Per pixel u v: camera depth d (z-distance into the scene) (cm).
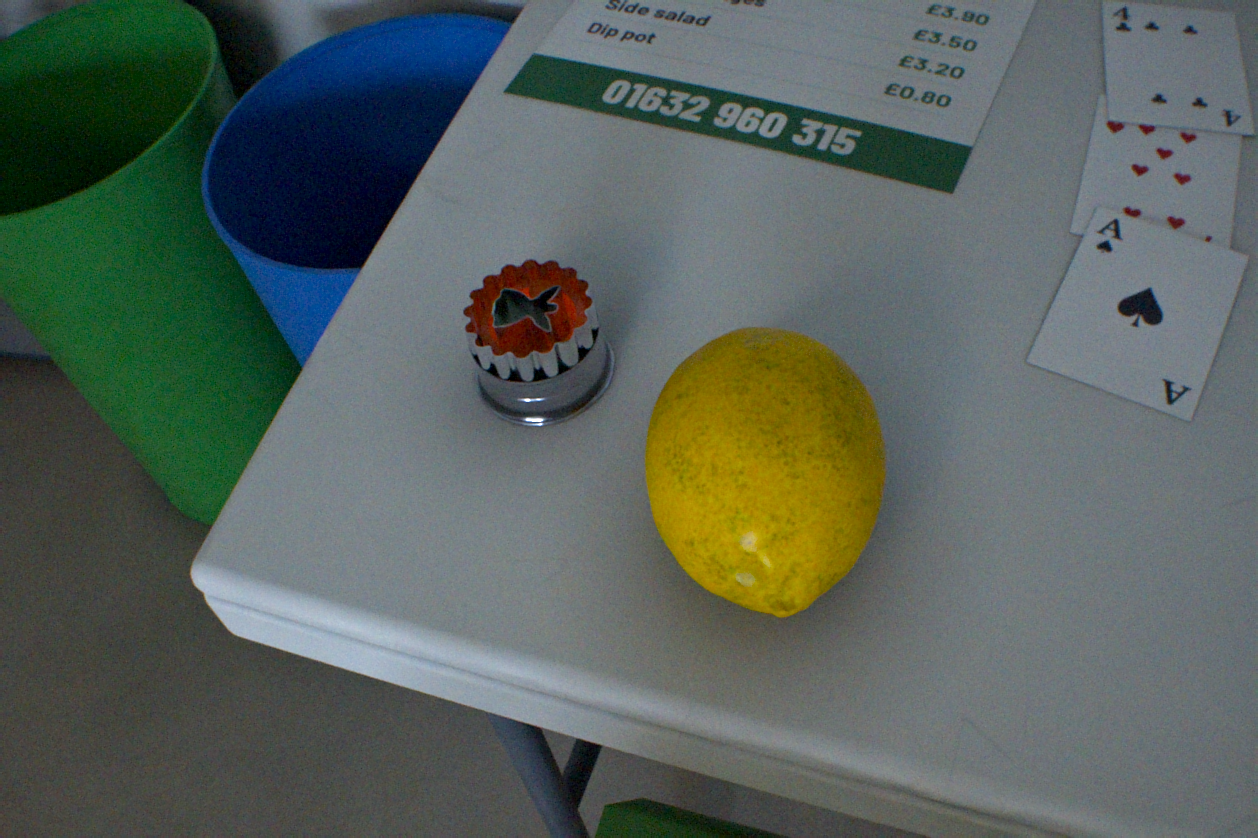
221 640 132.6
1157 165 49.6
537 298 45.7
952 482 43.4
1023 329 46.3
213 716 128.1
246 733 126.6
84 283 103.9
